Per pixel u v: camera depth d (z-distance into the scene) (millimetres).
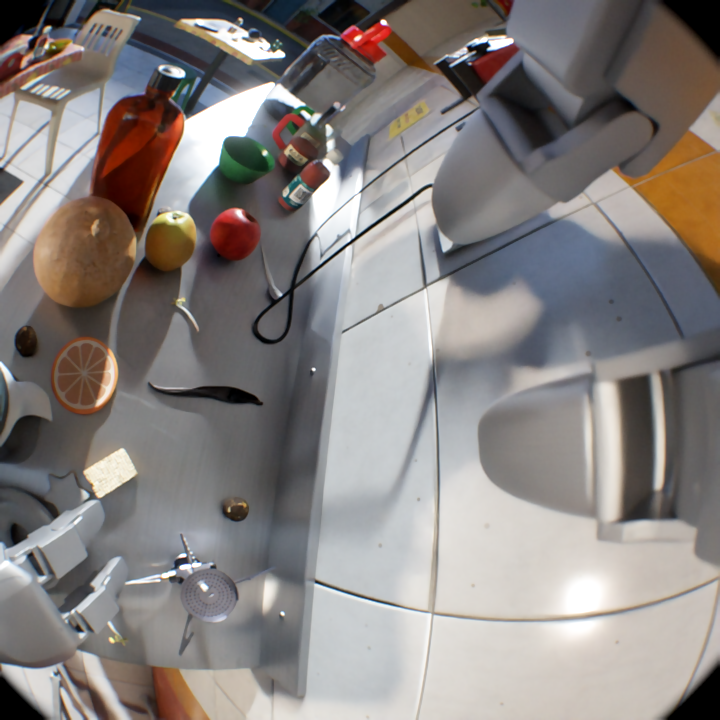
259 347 381
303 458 312
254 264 418
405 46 1497
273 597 244
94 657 319
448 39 1335
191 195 361
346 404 325
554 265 199
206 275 351
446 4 1024
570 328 173
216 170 411
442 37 1356
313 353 396
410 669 131
